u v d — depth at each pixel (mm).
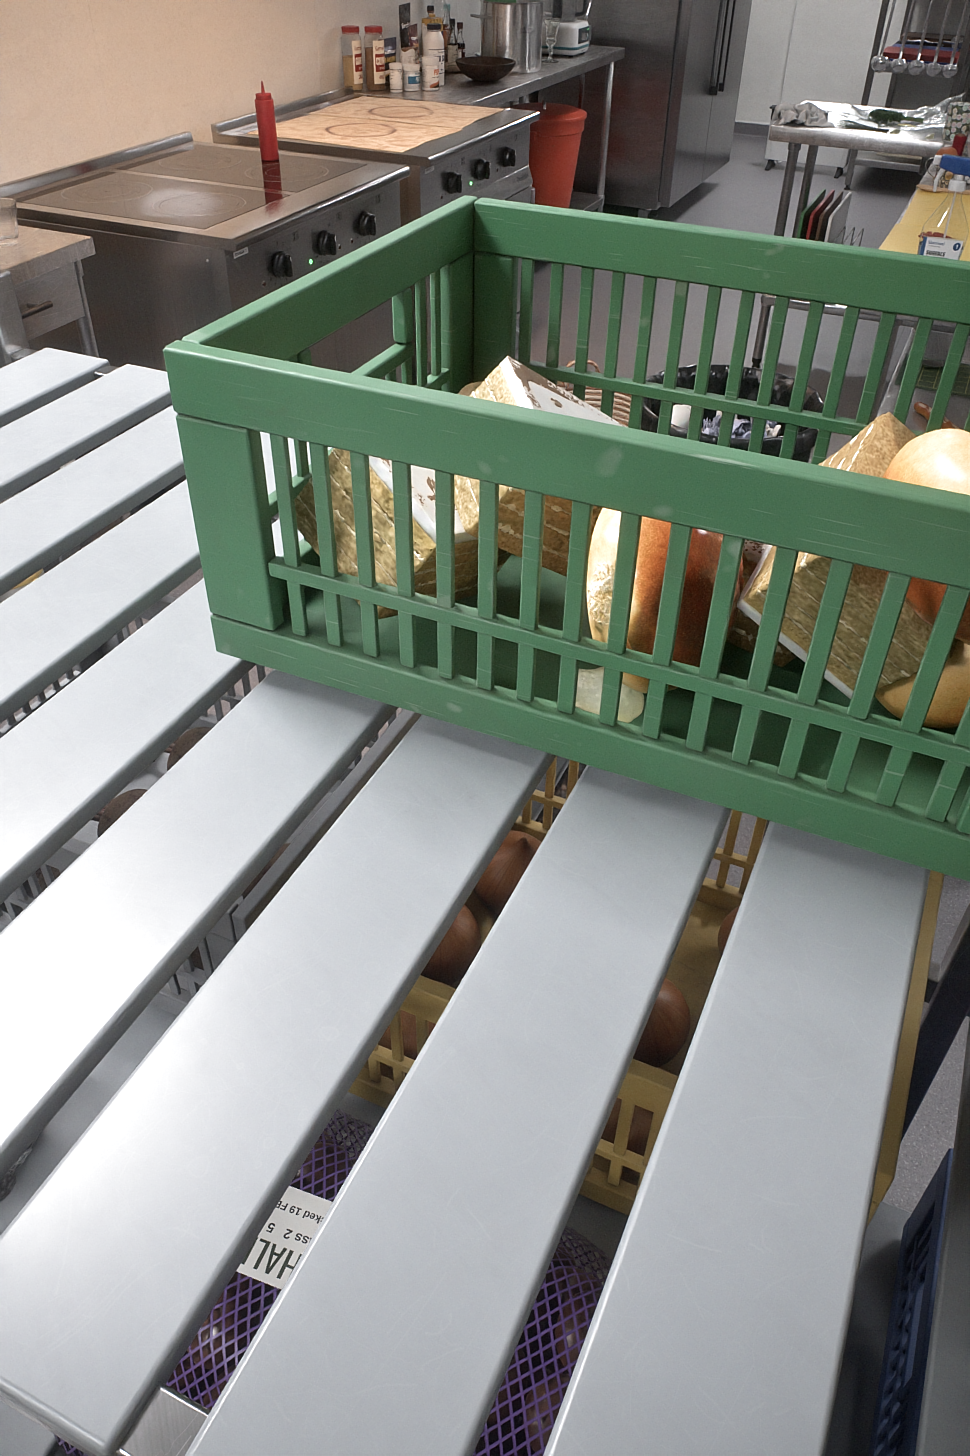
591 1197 710
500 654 545
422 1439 285
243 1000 395
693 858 454
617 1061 377
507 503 483
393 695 510
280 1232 555
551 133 5126
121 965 406
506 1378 503
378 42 4093
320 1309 311
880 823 432
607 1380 297
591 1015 392
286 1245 550
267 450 760
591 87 5659
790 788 441
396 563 467
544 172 5258
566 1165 346
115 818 899
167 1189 338
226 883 439
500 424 400
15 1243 324
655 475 385
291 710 529
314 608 576
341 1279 317
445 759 502
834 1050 381
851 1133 356
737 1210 335
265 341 495
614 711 462
